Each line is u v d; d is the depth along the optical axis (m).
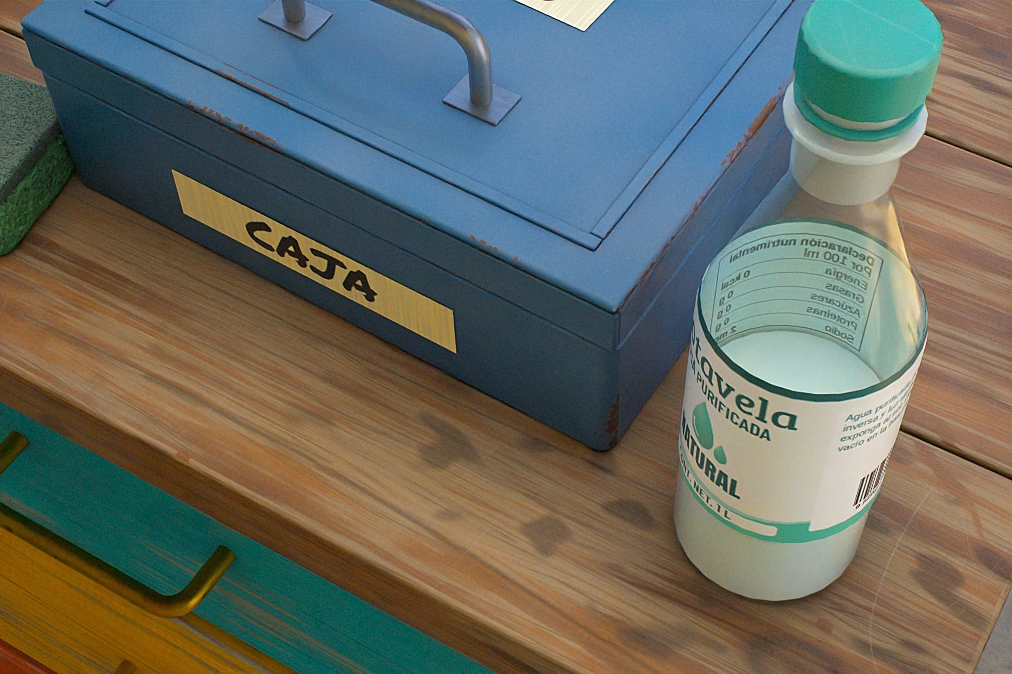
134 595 0.674
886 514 0.532
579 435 0.546
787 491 0.453
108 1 0.569
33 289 0.599
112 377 0.573
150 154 0.579
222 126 0.536
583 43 0.552
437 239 0.509
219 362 0.576
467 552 0.526
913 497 0.536
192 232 0.605
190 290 0.597
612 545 0.527
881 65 0.347
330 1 0.568
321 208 0.537
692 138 0.523
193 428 0.559
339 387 0.569
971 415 0.556
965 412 0.557
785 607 0.512
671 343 0.553
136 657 0.903
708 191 0.511
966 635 0.505
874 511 0.533
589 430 0.540
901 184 0.623
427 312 0.545
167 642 0.846
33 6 0.697
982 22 0.679
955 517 0.531
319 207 0.538
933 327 0.580
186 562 0.731
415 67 0.546
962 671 0.497
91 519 0.761
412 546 0.528
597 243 0.494
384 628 0.655
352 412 0.562
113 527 0.752
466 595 0.517
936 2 0.687
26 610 0.962
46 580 0.887
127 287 0.599
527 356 0.529
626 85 0.539
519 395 0.550
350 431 0.557
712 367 0.432
